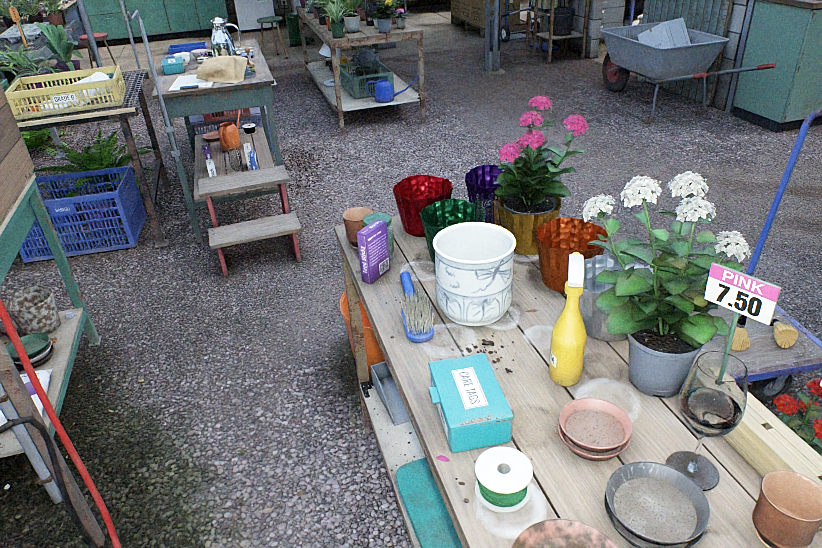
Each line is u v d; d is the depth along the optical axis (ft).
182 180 10.709
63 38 11.092
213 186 10.270
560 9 21.935
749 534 2.921
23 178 7.111
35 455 6.123
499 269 4.187
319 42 26.780
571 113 16.722
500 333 4.357
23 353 4.538
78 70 10.535
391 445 5.998
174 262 10.823
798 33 13.529
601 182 12.767
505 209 5.198
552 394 3.807
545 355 4.124
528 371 3.999
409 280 4.852
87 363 8.497
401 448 5.959
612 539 2.942
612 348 4.174
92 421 7.533
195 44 12.935
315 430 7.217
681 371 3.584
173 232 11.809
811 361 6.777
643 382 3.710
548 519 2.950
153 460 6.948
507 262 4.220
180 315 9.403
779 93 14.329
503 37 24.832
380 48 24.947
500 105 17.669
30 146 16.227
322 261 10.580
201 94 10.108
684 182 3.208
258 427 7.306
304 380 7.975
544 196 4.998
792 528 2.687
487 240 4.609
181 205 12.854
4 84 10.141
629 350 3.749
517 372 3.997
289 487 6.532
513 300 4.693
